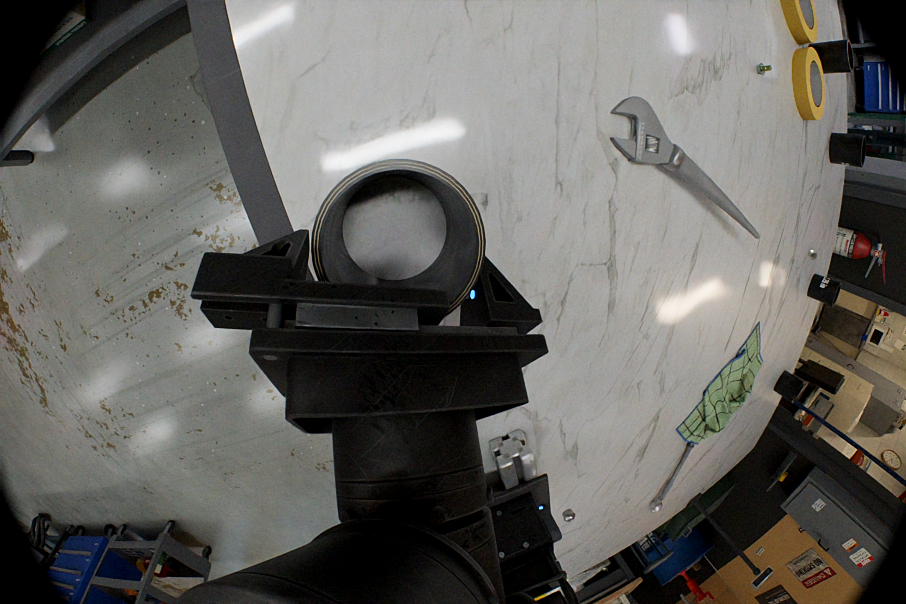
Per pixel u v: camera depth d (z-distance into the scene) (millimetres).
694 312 334
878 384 1627
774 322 453
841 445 1738
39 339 651
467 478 86
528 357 115
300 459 1306
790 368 649
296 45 136
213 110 138
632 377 345
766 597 997
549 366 294
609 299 281
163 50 512
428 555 52
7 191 385
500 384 100
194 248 826
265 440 1211
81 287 691
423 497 76
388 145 181
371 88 162
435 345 94
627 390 353
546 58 177
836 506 623
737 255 322
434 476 80
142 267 776
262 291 79
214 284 73
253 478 1288
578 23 167
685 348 360
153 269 795
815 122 277
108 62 435
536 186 217
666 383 379
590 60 183
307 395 75
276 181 170
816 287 451
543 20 163
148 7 333
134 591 829
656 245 271
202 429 1099
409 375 89
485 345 101
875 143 706
